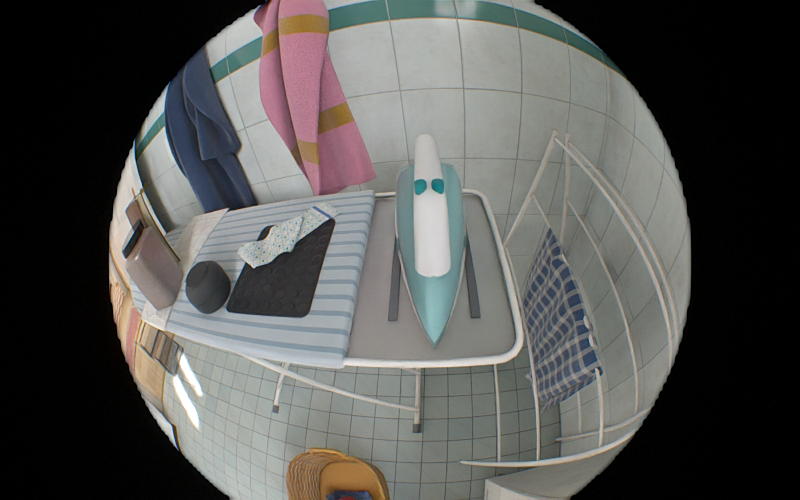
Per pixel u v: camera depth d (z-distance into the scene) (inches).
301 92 14.90
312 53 12.92
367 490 27.99
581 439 22.22
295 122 17.34
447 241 9.68
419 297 11.01
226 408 38.03
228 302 12.95
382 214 17.65
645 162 13.64
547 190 27.49
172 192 28.55
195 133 18.35
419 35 15.87
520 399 36.05
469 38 15.52
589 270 29.26
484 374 40.45
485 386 38.95
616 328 21.58
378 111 22.32
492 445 31.53
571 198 27.74
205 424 34.17
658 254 13.95
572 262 34.54
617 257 22.20
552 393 16.79
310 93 15.04
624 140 16.44
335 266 13.99
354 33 15.69
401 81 19.79
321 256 14.47
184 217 32.96
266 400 40.08
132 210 10.65
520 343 10.12
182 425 31.65
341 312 11.99
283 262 14.56
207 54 12.51
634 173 16.40
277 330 11.60
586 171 14.60
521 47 15.04
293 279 13.56
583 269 31.03
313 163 19.70
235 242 16.88
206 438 31.48
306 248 15.10
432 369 42.54
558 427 30.45
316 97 15.36
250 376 43.59
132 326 52.61
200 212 32.28
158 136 19.55
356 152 21.28
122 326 52.34
